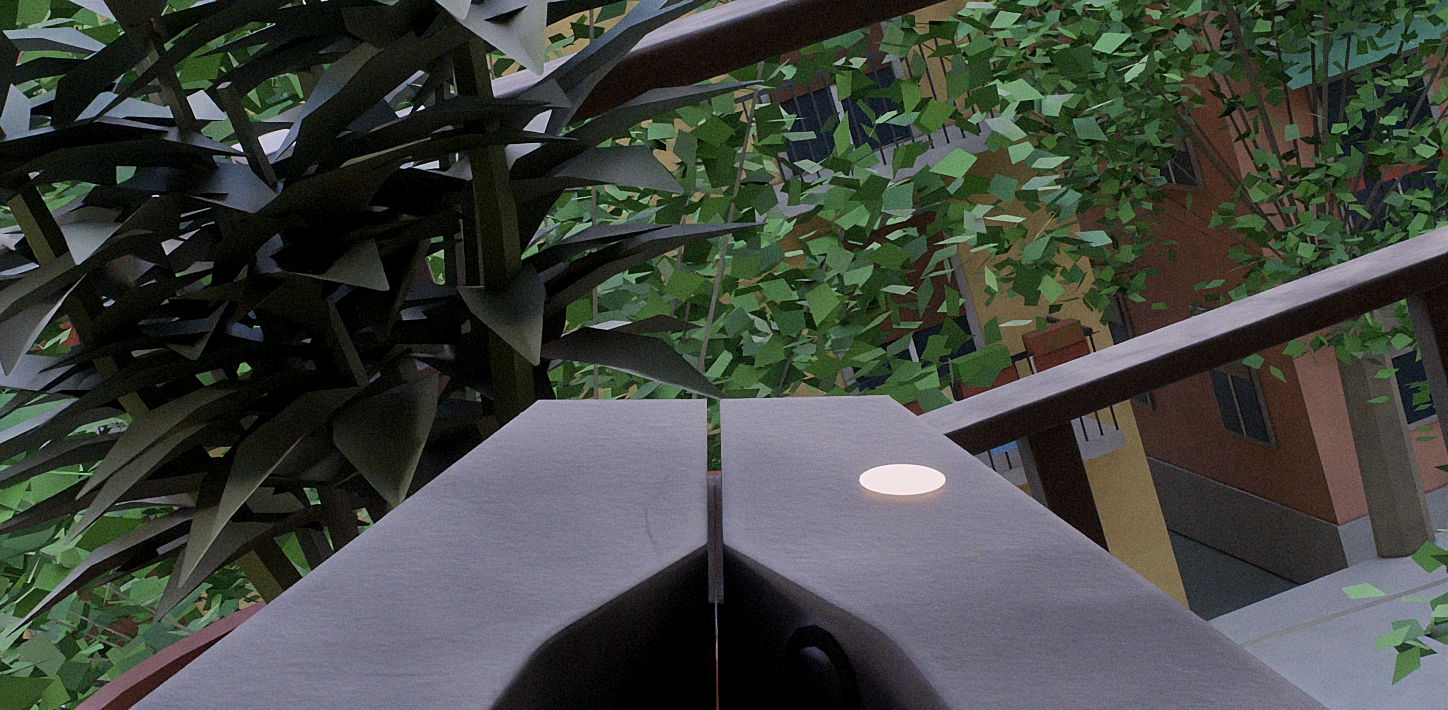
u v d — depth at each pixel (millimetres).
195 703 121
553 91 474
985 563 134
